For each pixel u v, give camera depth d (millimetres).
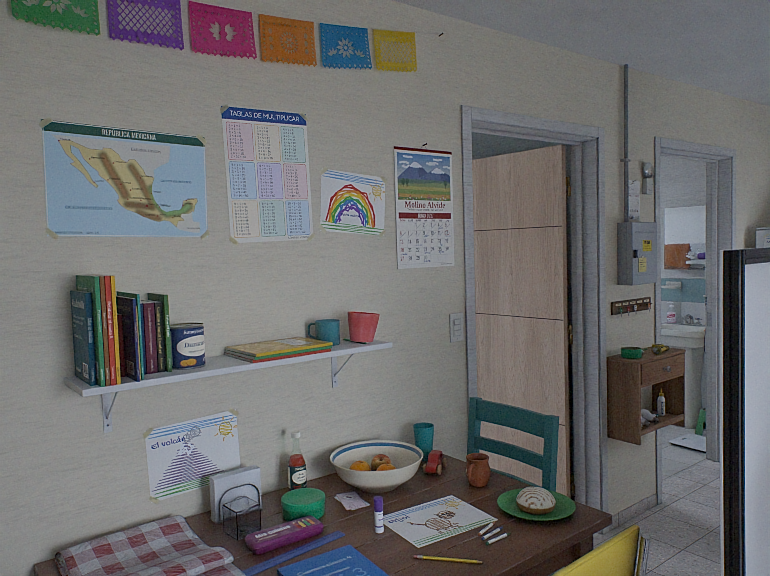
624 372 3136
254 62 1942
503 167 3498
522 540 1628
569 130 2942
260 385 1987
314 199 2092
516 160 3425
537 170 3323
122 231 1711
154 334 1640
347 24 2154
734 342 1215
